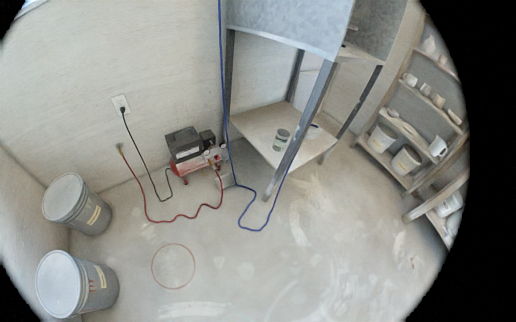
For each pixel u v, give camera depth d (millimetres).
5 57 248
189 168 1038
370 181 1161
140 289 654
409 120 984
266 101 1314
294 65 1167
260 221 961
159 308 599
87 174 881
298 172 1230
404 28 687
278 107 1306
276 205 1037
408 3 512
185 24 626
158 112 890
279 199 1068
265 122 1148
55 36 364
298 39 420
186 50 722
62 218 549
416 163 870
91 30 441
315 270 738
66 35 392
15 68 312
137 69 665
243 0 526
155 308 596
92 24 428
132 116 817
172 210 994
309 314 571
